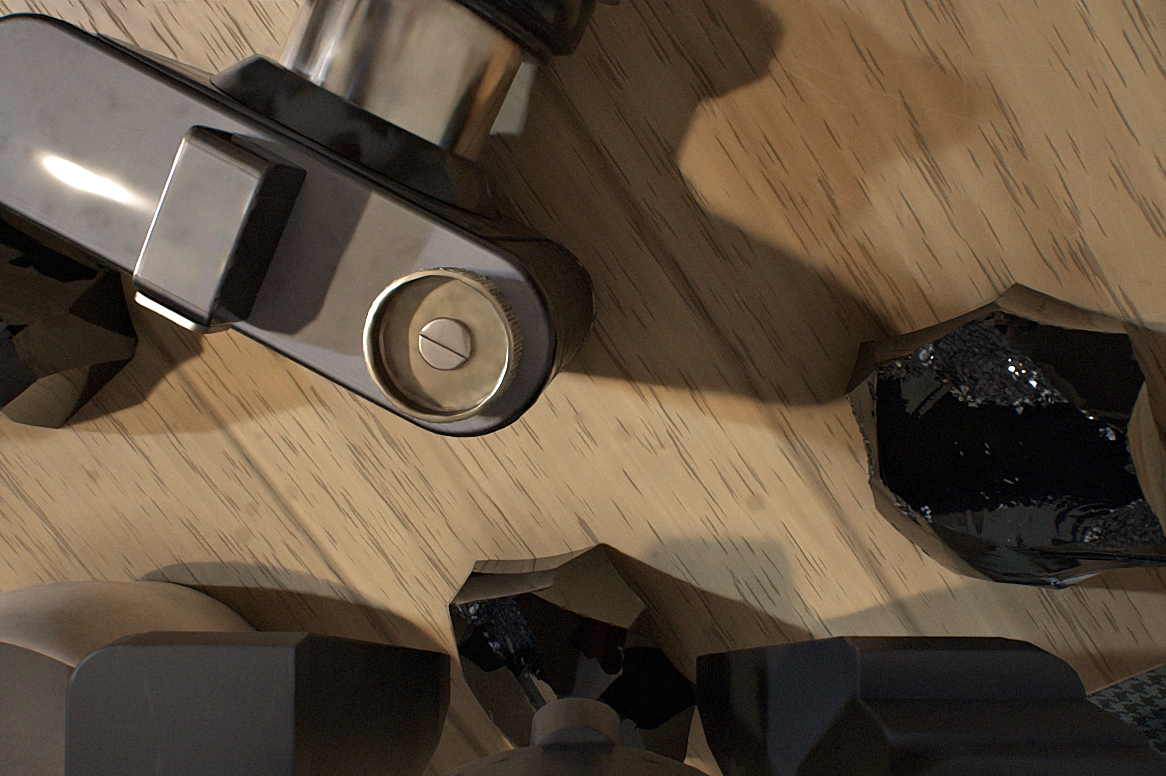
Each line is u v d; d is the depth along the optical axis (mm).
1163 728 522
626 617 160
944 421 134
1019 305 138
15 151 107
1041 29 136
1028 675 102
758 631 178
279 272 106
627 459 171
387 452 180
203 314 98
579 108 152
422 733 152
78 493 198
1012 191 144
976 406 128
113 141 105
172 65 113
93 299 172
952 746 91
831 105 145
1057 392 119
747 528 171
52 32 104
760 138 148
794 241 153
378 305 97
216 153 94
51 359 167
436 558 186
